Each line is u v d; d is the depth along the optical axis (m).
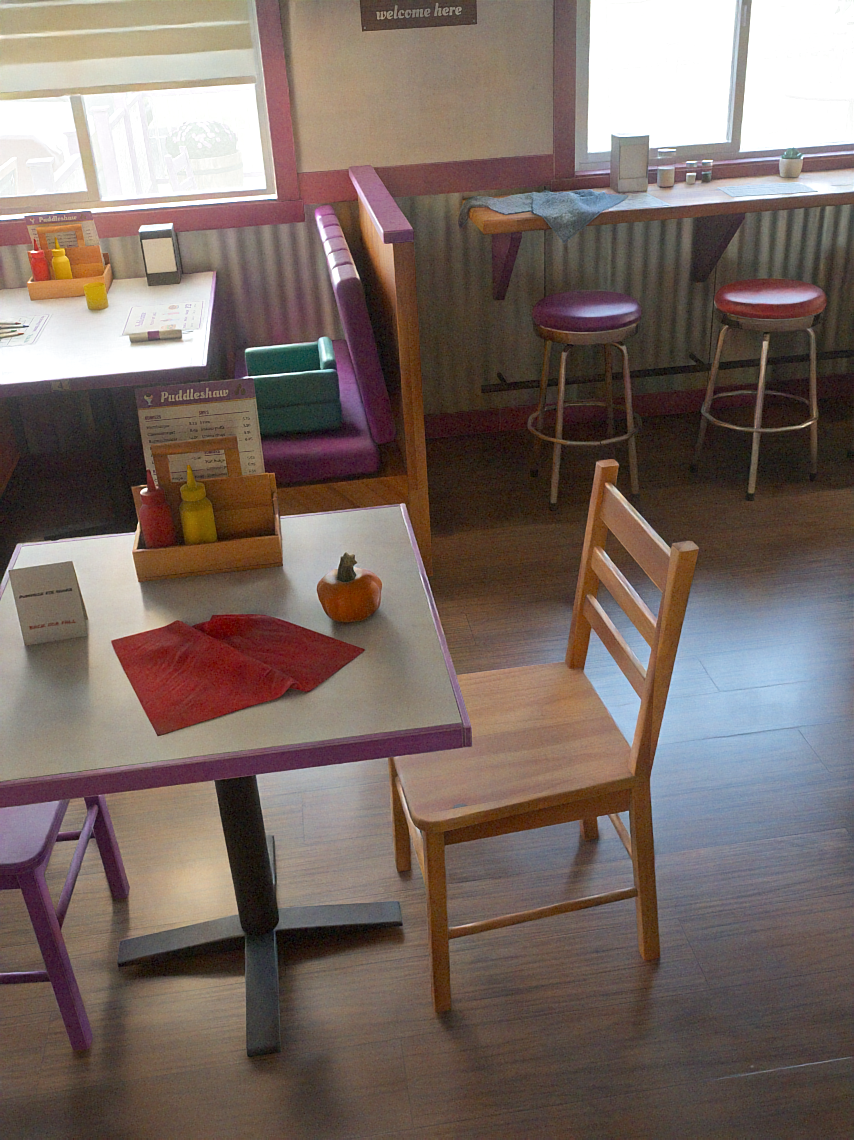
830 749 2.644
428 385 4.419
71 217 3.793
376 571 1.974
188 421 2.083
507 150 4.041
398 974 2.118
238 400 2.086
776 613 3.195
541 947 2.158
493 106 3.962
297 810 2.548
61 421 4.270
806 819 2.436
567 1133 1.814
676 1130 1.809
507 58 3.894
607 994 2.053
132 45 3.725
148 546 1.979
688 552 1.700
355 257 4.139
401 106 3.919
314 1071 1.940
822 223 4.336
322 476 3.287
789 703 2.812
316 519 2.174
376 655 1.732
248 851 2.051
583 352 4.449
